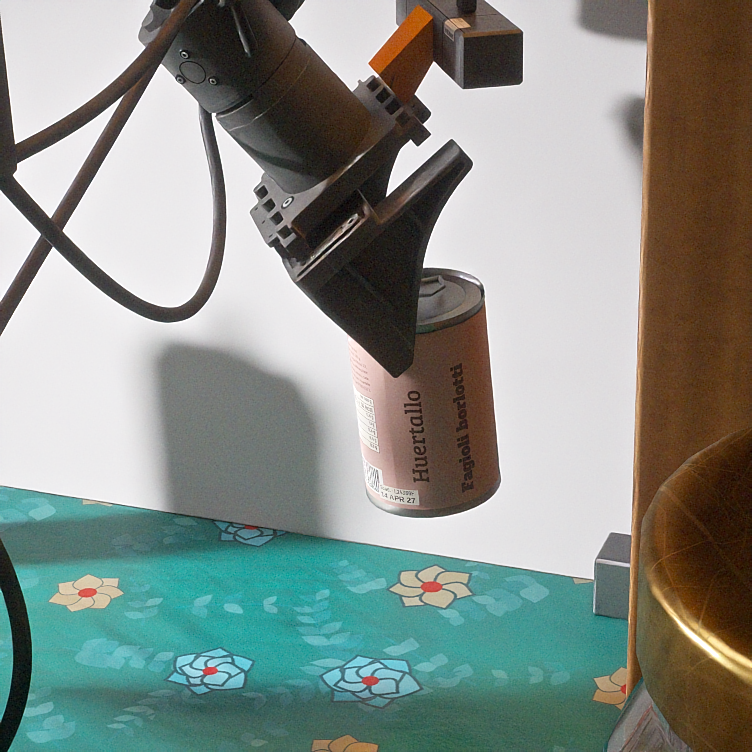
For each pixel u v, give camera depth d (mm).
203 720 988
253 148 900
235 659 1041
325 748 962
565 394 1069
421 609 1085
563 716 983
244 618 1081
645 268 355
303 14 1036
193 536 1172
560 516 1101
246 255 1108
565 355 1060
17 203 658
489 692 1005
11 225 1158
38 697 1011
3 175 643
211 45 862
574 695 1001
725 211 345
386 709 993
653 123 343
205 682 1021
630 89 987
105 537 1174
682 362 359
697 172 344
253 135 892
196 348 1146
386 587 1109
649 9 336
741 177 341
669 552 197
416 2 924
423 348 942
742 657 179
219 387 1151
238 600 1100
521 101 1011
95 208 1132
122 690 1016
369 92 939
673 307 356
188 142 1092
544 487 1098
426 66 906
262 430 1152
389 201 897
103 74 1095
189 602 1099
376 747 962
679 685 189
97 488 1214
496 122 1021
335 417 1130
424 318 949
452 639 1055
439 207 893
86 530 1183
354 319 924
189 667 1035
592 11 978
